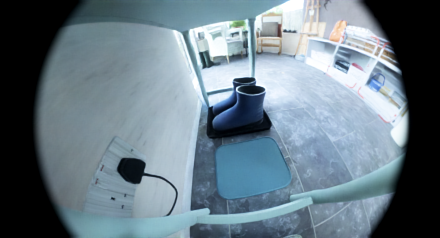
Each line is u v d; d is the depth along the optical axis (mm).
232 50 1473
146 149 186
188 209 262
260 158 366
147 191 153
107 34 73
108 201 65
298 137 387
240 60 1675
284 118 487
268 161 349
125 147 127
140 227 52
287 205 146
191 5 111
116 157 105
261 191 279
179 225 107
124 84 139
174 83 365
